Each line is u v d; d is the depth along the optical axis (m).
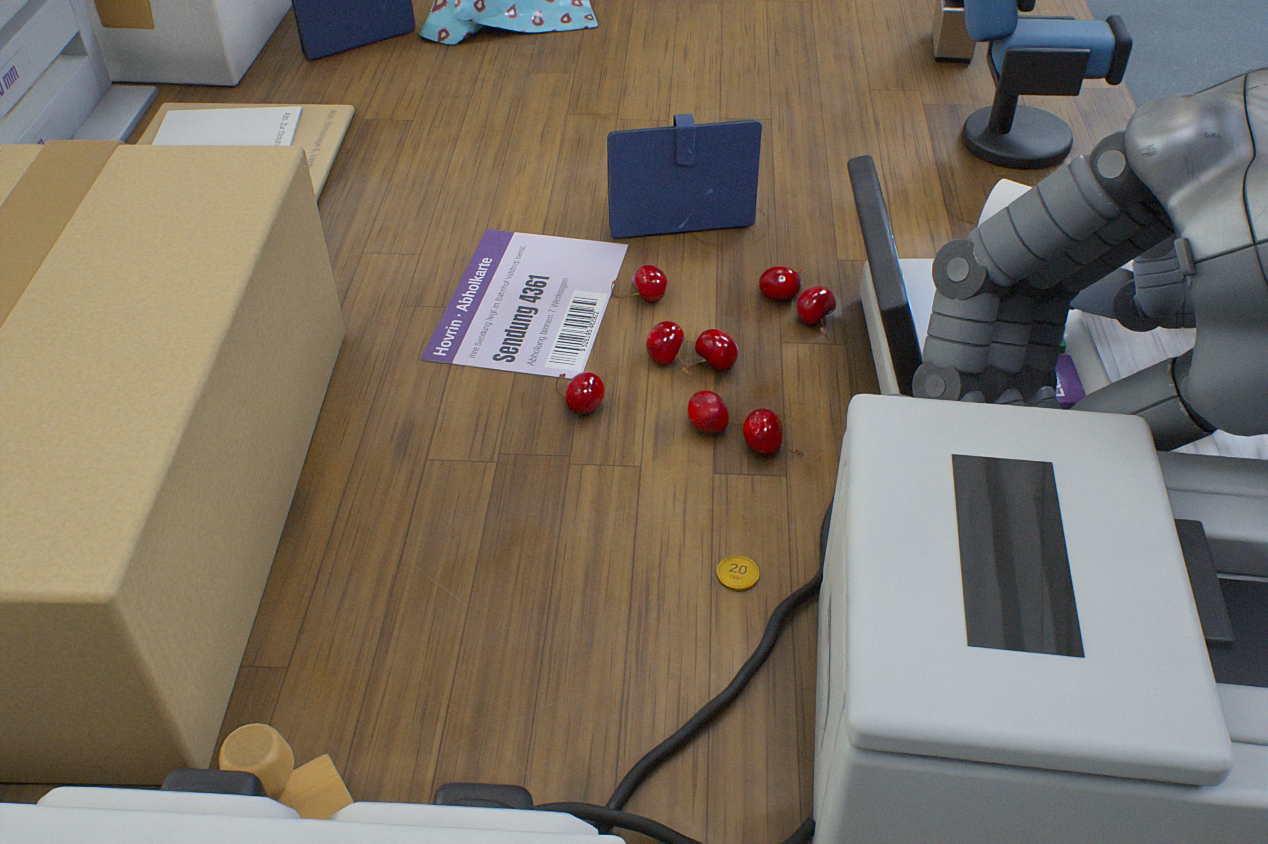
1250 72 0.488
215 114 0.979
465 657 0.603
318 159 0.933
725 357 0.744
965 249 0.544
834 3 1.139
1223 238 0.456
